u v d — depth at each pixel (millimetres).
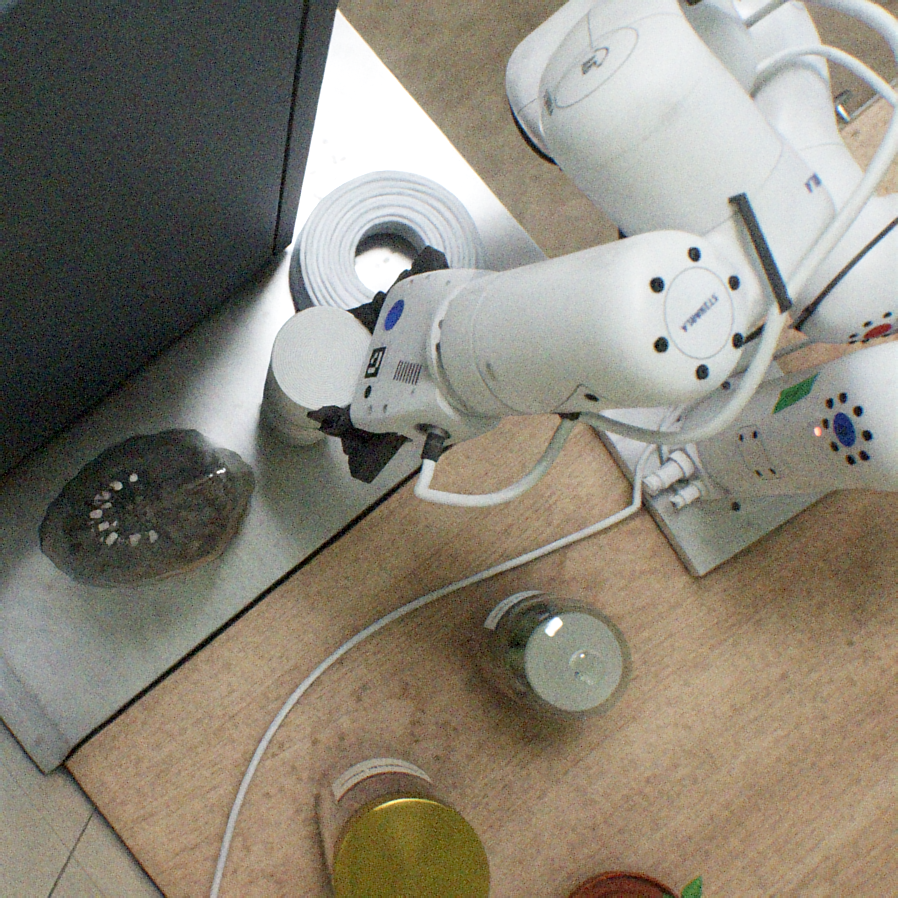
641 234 426
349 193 895
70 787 889
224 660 911
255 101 542
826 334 680
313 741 906
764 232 428
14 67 351
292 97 595
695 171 419
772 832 902
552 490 928
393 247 947
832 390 658
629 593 920
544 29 666
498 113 1873
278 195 742
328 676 911
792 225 431
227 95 508
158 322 822
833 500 930
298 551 921
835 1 431
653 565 923
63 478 925
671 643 917
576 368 433
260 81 522
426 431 580
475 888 721
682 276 407
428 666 913
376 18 1887
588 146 426
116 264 618
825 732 911
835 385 655
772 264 420
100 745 904
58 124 410
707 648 916
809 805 905
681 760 907
